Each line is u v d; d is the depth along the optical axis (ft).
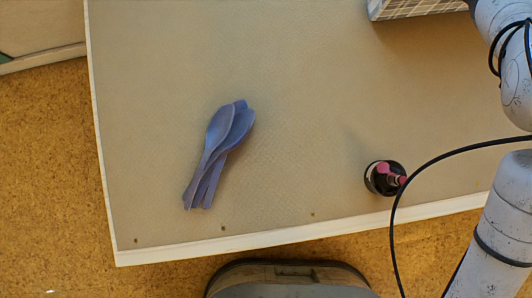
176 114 2.924
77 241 4.526
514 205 1.215
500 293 1.304
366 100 2.936
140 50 2.935
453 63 2.948
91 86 2.933
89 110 4.569
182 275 4.525
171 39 2.939
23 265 4.512
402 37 2.951
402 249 4.548
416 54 2.948
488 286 1.317
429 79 2.944
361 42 2.947
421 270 4.543
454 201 2.926
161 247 2.904
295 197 2.913
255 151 2.920
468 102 2.941
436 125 2.934
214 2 2.949
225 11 2.947
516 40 1.203
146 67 2.932
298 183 2.916
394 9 2.673
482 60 2.951
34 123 4.561
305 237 2.912
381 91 2.938
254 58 2.939
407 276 4.540
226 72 2.935
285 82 2.935
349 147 2.926
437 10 2.811
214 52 2.938
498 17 1.414
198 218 2.905
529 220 1.198
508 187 1.227
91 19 2.940
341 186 2.917
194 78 2.932
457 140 2.932
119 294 4.513
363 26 2.951
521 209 1.202
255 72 2.936
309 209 2.912
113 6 2.944
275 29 2.946
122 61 2.932
